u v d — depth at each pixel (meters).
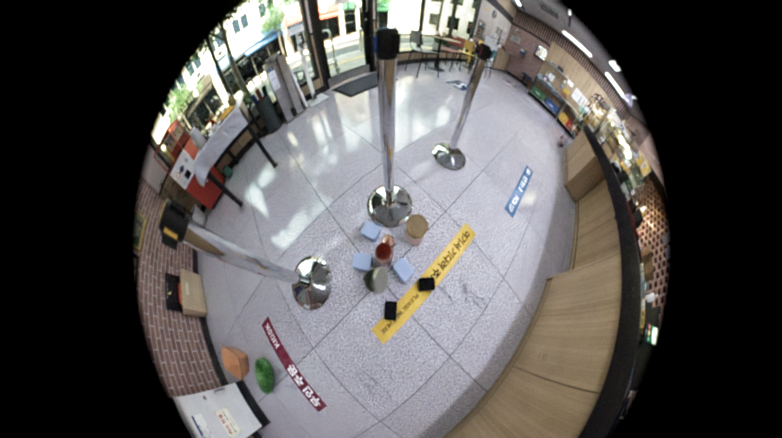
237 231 0.945
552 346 0.510
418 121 1.359
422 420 0.665
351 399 0.692
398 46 0.230
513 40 1.910
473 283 0.931
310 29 0.626
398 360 0.788
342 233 0.984
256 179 1.113
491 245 1.010
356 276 0.914
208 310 0.677
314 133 1.283
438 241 0.998
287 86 0.986
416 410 0.690
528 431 0.251
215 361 0.500
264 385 0.533
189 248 0.661
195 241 0.141
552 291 0.794
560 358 0.403
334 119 1.353
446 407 0.695
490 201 1.117
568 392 0.223
